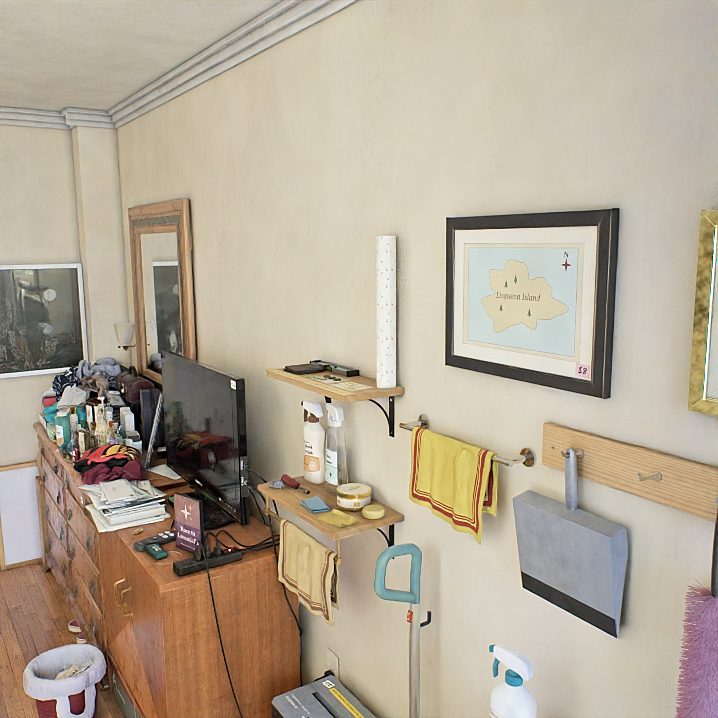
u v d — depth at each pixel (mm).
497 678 1695
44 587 3820
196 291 3147
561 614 1502
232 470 2375
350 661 2294
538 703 1587
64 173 3988
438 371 1770
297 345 2390
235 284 2777
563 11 1348
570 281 1371
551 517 1397
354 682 2285
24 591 3777
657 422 1264
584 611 1392
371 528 1896
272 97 2368
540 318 1445
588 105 1322
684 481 1211
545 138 1414
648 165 1230
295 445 2475
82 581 3242
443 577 1835
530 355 1477
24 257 3934
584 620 1399
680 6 1154
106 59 2804
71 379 3842
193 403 2637
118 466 2904
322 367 2130
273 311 2518
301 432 2427
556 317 1410
